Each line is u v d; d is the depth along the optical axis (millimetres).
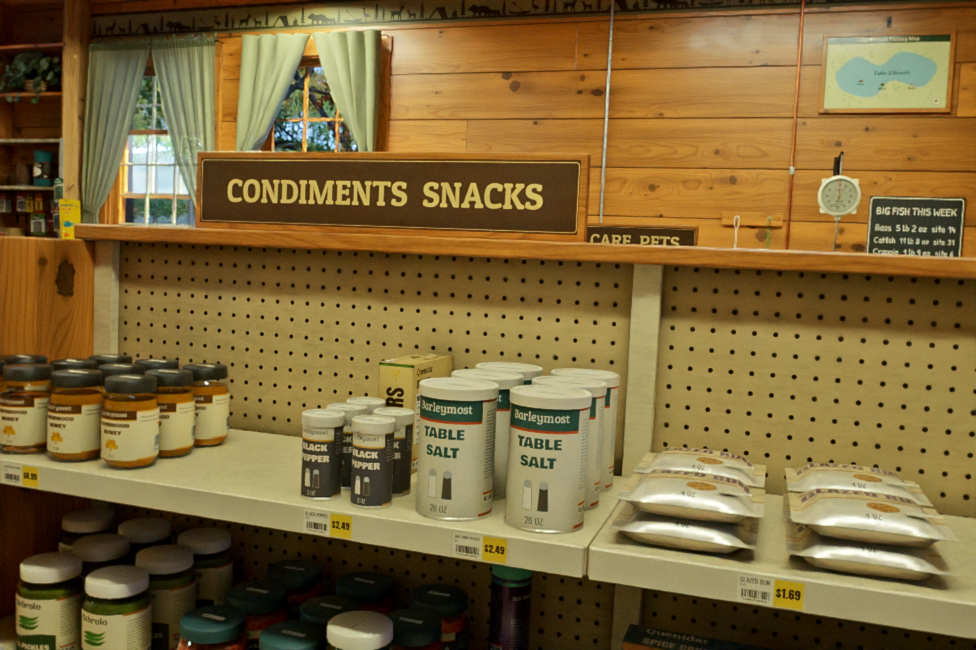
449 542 888
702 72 4839
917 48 4479
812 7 4641
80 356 1380
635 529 848
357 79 5388
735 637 1119
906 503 827
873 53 4547
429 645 1068
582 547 845
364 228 1268
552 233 1180
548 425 871
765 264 1047
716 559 825
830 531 792
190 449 1175
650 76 4930
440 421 902
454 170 1219
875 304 1047
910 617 754
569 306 1166
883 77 4538
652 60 4922
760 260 1048
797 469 1014
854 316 1055
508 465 908
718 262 1064
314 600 1123
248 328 1326
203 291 1348
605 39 5000
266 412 1324
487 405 912
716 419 1113
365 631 967
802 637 1093
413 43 5373
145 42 5877
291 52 5504
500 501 992
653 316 1116
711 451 1021
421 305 1234
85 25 6091
